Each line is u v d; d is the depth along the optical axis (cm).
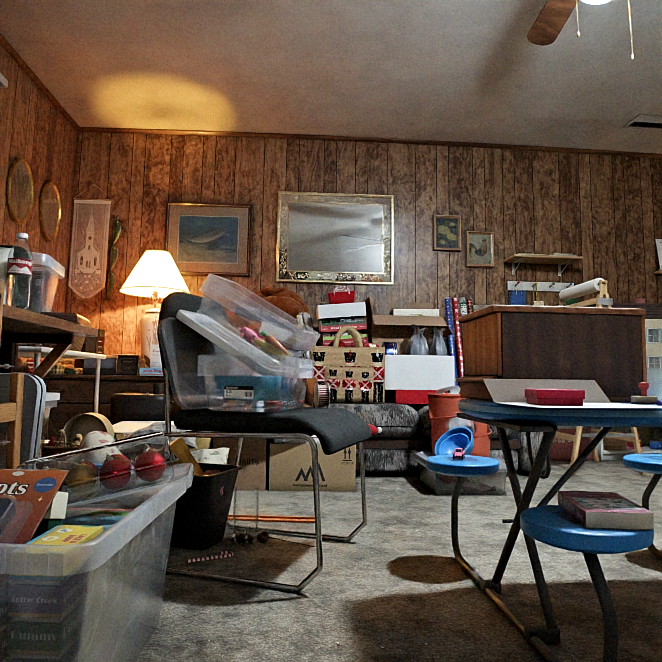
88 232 408.4
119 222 409.7
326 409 177.8
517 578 152.9
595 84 342.3
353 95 364.4
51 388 325.2
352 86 353.0
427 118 394.9
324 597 138.5
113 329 404.4
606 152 441.3
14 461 134.2
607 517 87.9
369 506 241.1
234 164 421.6
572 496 100.1
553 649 111.3
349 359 321.3
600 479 311.5
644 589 143.7
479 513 229.9
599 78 335.2
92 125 411.0
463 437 275.9
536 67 325.8
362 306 357.7
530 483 121.6
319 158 426.5
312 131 419.4
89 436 139.2
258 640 114.6
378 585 147.5
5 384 152.8
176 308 169.2
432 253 425.7
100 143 416.1
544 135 417.5
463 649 111.6
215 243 414.0
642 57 310.9
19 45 307.9
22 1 270.2
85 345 349.3
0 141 306.9
